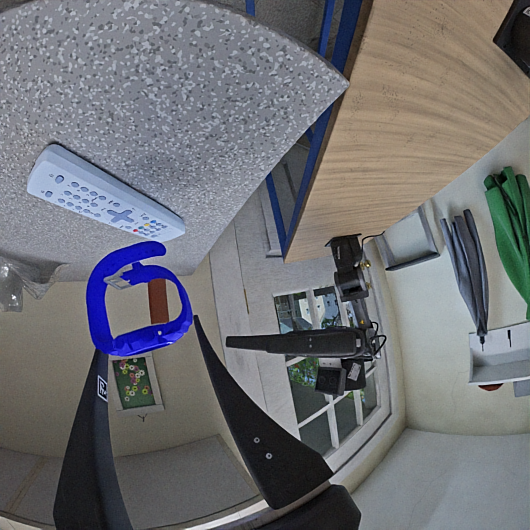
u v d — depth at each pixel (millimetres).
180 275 564
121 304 458
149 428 374
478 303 666
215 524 138
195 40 56
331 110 148
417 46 61
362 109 130
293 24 436
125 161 123
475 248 704
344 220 403
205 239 329
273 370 642
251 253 747
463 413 655
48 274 290
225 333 582
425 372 984
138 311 479
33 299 301
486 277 656
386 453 817
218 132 125
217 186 193
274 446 60
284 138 144
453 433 657
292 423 602
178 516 138
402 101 116
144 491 184
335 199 300
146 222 188
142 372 423
